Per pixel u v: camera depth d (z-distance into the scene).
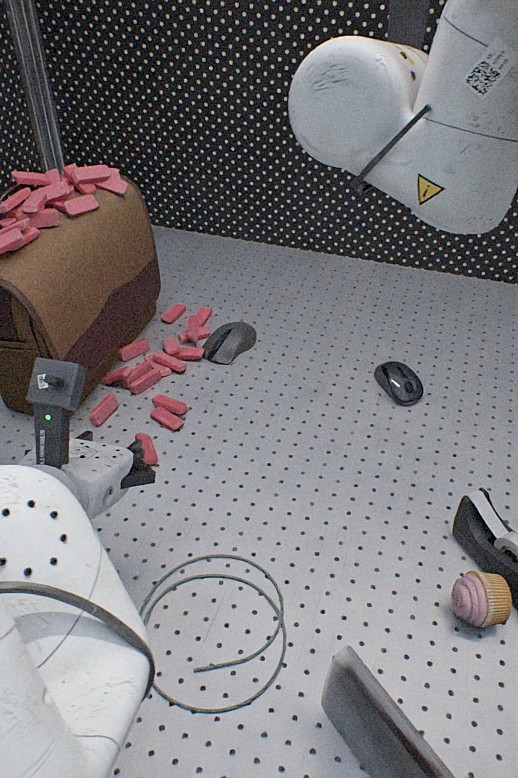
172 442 0.952
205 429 0.973
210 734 0.649
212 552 0.810
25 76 1.274
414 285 1.281
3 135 1.265
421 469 0.917
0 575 0.295
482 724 0.659
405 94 0.382
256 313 1.202
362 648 0.718
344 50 0.373
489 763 0.632
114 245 0.986
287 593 0.768
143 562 0.806
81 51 1.248
